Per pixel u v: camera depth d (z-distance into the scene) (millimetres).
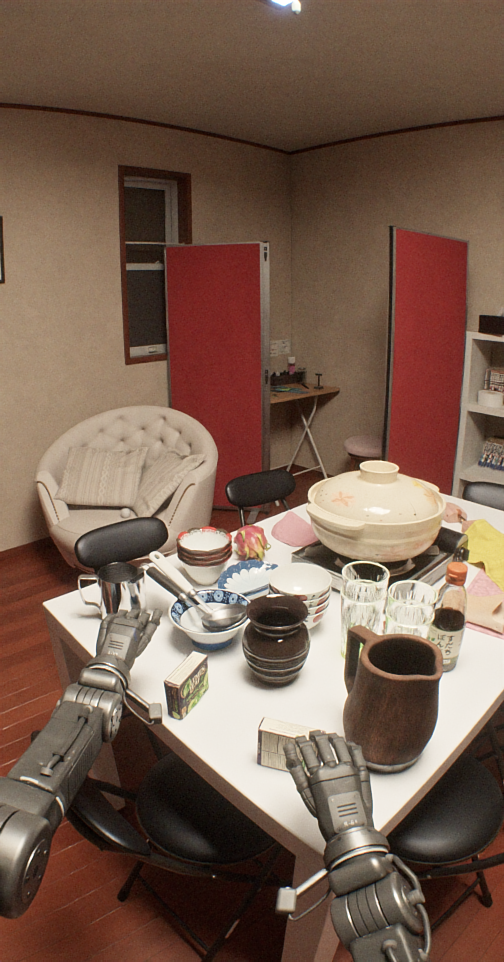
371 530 997
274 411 3867
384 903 350
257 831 799
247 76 2045
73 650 989
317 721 747
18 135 2197
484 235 2554
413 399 2363
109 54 1730
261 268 2817
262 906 991
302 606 830
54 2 1262
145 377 3076
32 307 2518
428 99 2182
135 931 917
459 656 871
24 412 2629
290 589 996
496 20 1297
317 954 607
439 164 2615
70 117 2338
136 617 779
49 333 2616
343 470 3733
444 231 2726
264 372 3002
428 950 314
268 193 3343
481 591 1066
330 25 1520
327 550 1159
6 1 1195
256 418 3100
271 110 2516
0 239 2294
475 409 2567
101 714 577
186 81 2087
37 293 2515
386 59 1778
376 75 1960
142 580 999
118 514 2298
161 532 1551
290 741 633
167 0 1339
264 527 1433
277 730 644
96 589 1129
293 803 601
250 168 3191
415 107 2319
